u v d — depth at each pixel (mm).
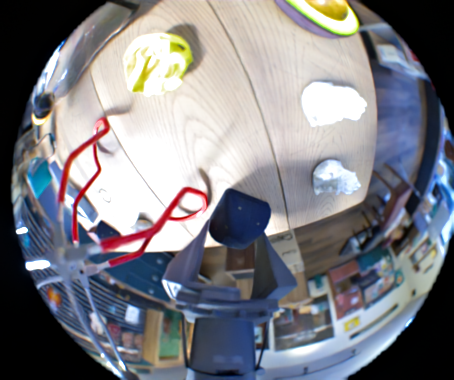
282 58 74
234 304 72
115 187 153
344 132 107
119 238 55
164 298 1310
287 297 1023
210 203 165
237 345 52
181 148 124
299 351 1367
